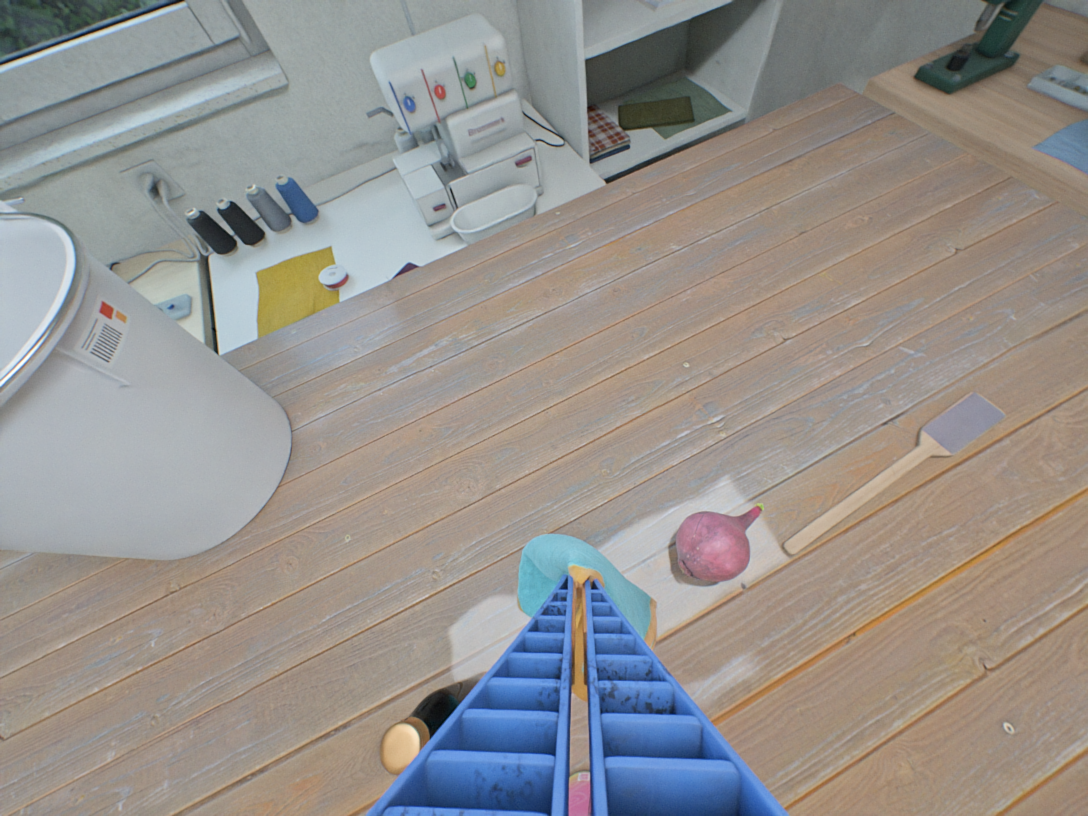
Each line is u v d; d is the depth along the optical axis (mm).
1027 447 452
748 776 63
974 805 334
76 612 498
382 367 610
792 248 618
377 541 493
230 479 471
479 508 496
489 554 470
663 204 694
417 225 1000
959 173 645
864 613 402
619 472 495
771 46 1447
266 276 982
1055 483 432
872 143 700
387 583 469
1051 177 757
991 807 332
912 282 565
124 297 374
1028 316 522
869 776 349
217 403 448
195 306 966
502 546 472
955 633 386
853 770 352
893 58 1333
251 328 910
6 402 288
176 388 401
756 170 704
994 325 522
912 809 337
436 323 636
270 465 523
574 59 901
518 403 555
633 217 689
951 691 367
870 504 445
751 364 539
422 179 911
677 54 1289
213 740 420
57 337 303
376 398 586
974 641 381
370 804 381
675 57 1293
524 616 437
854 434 481
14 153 911
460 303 649
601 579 158
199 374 433
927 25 1222
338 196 1086
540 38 994
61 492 340
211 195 1077
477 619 441
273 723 420
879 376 510
